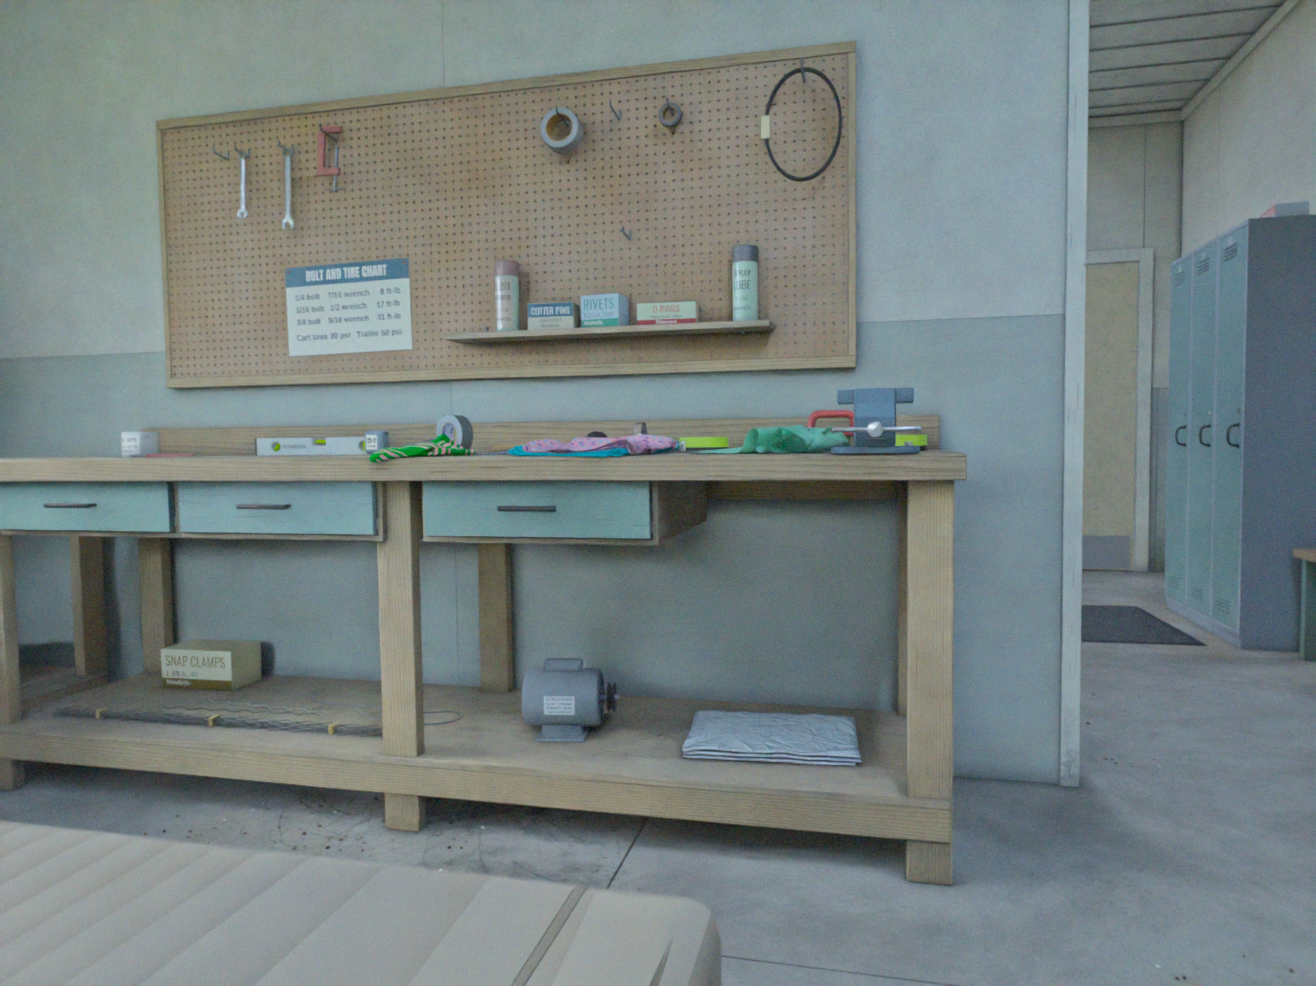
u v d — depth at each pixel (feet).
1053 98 7.290
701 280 7.960
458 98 8.410
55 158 9.635
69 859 0.347
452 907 0.307
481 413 8.627
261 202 8.966
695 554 8.202
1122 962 4.995
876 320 7.712
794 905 5.648
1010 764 7.650
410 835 6.724
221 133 9.031
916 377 7.660
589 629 8.485
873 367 7.740
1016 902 5.652
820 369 7.847
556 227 8.251
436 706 8.057
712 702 8.079
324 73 8.825
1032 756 7.604
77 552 9.228
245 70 9.031
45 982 0.267
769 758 6.564
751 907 5.630
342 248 8.781
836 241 7.667
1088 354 19.319
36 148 9.686
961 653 7.696
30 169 9.720
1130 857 6.237
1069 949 5.127
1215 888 5.797
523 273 8.352
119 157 9.442
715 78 7.834
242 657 8.779
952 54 7.453
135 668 9.749
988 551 7.598
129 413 9.588
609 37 8.131
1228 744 8.486
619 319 7.840
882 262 7.675
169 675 8.760
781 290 7.799
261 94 9.003
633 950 0.280
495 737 7.189
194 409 9.392
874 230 7.676
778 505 7.998
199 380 9.235
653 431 8.162
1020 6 7.310
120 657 9.789
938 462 5.525
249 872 0.334
